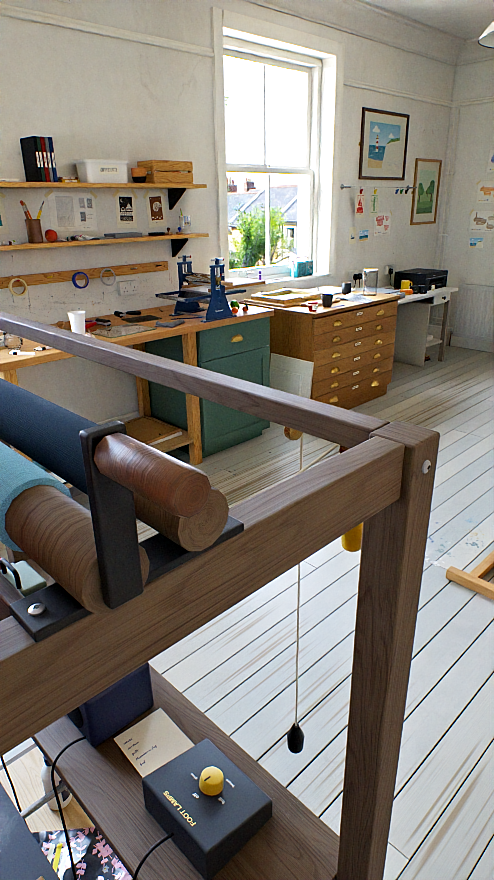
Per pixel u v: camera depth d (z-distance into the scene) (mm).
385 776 607
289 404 542
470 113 5592
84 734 889
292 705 1858
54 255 3247
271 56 4132
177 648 2106
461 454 3670
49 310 3314
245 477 3412
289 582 2462
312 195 4823
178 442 3470
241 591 347
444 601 2328
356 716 589
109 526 231
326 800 1560
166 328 3139
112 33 3119
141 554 258
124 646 289
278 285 4624
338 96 4500
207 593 324
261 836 755
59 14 2923
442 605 2305
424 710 1831
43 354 2633
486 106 5471
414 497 468
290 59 4239
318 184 4818
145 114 3408
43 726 265
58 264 3278
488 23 4809
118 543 237
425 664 2013
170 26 3369
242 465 3570
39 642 251
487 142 5557
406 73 5059
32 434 387
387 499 452
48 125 3033
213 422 3570
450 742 1721
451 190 5940
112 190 3390
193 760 813
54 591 274
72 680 270
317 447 3812
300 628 2194
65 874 1243
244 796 766
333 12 4182
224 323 3372
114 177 3201
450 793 1572
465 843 1448
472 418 4270
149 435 3499
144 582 264
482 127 5550
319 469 409
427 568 2545
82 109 3137
